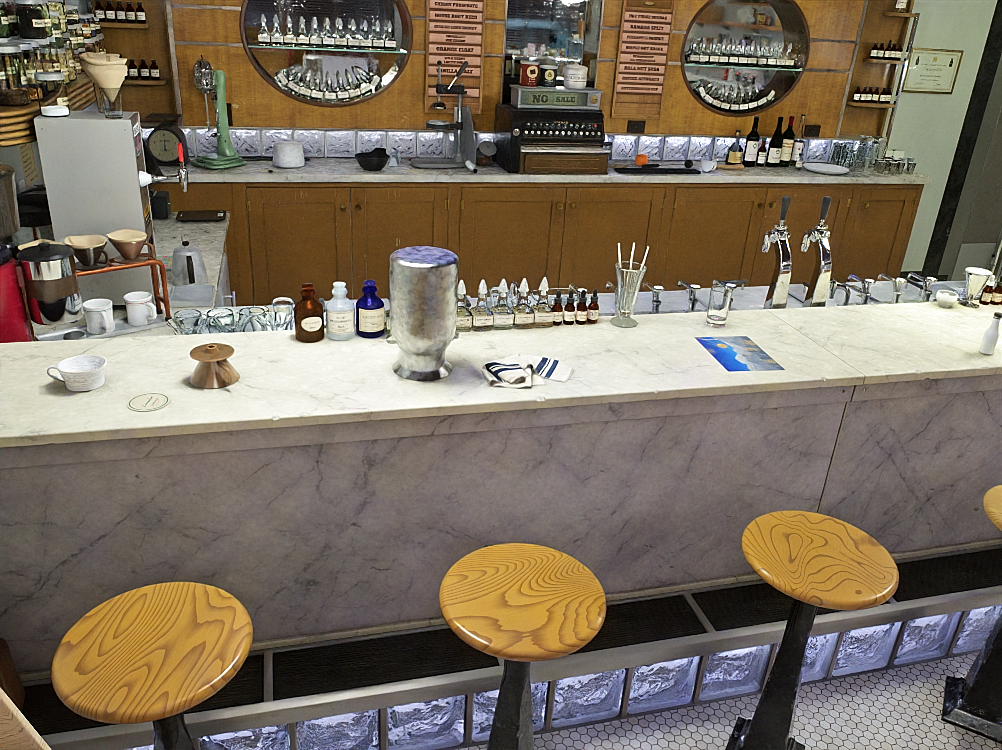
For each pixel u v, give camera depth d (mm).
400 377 2007
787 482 2331
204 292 2876
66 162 2505
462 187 4273
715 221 4756
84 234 2607
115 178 2561
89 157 2516
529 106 4348
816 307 2667
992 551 2661
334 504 1969
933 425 2387
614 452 2122
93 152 2513
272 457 1872
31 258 2149
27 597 1862
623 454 2133
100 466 1773
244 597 2016
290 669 2037
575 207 4450
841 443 2321
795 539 1925
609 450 2115
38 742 986
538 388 1996
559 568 1778
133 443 1757
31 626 1896
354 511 1992
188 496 1859
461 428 1956
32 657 1933
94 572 1879
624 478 2168
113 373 1936
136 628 1540
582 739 2200
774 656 2332
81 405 1785
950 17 5170
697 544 2343
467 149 4508
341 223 4187
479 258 4473
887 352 2344
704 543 2348
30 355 1999
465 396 1934
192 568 1942
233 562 1965
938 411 2368
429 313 1915
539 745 2174
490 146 4375
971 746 2247
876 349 2360
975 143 5620
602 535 2234
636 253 4711
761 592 2410
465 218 4347
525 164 4295
